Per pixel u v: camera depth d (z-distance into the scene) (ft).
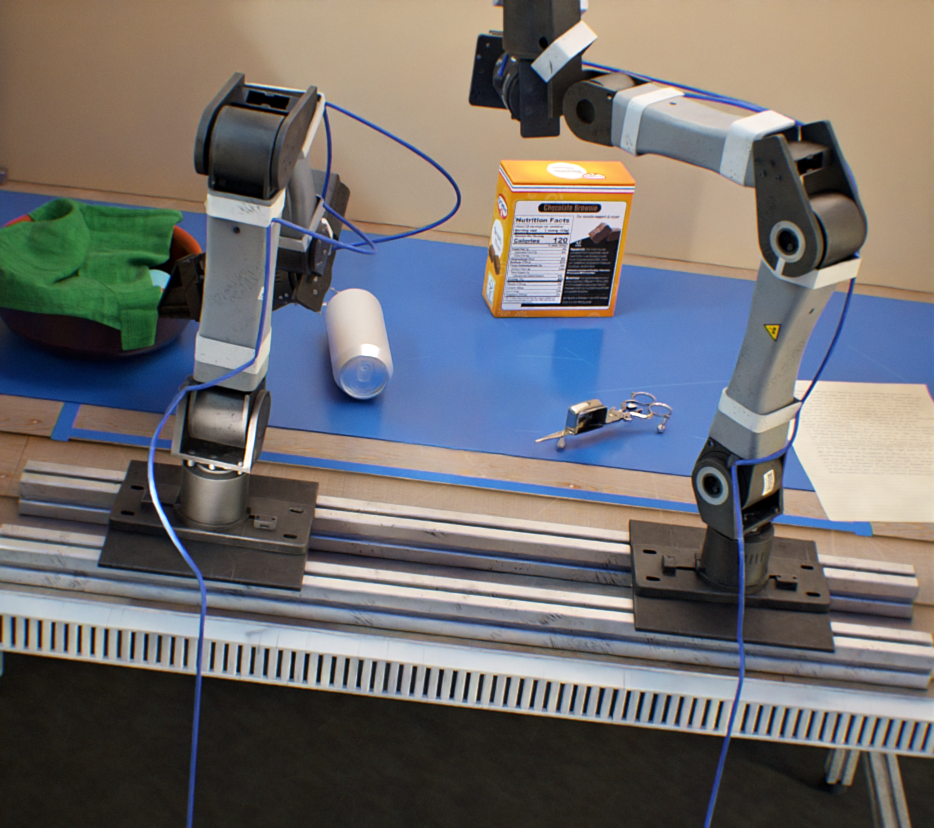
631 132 6.618
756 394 6.584
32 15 8.988
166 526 6.529
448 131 9.180
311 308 7.414
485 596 6.840
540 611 6.770
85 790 10.000
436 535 7.109
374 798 10.206
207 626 6.737
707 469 6.754
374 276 8.933
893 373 8.732
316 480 7.532
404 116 9.154
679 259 9.428
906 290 9.451
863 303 9.266
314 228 7.073
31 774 10.049
